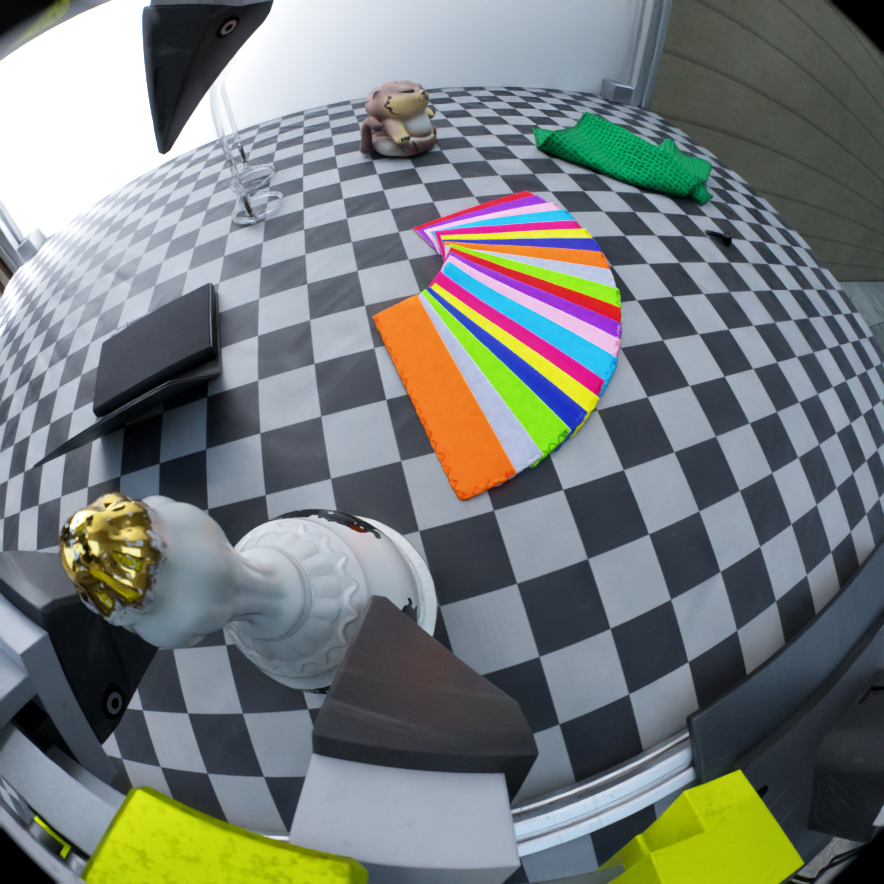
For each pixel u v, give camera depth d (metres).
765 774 0.076
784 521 0.158
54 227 0.334
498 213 0.245
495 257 0.220
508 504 0.167
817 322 0.224
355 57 0.333
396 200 0.262
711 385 0.193
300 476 0.173
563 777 0.116
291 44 0.285
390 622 0.076
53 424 0.188
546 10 0.289
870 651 0.088
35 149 0.197
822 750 0.071
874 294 1.719
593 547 0.159
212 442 0.180
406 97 0.240
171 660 0.134
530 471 0.173
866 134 0.471
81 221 0.331
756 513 0.161
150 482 0.171
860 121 0.424
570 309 0.207
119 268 0.255
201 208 0.282
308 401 0.189
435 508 0.167
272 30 0.254
